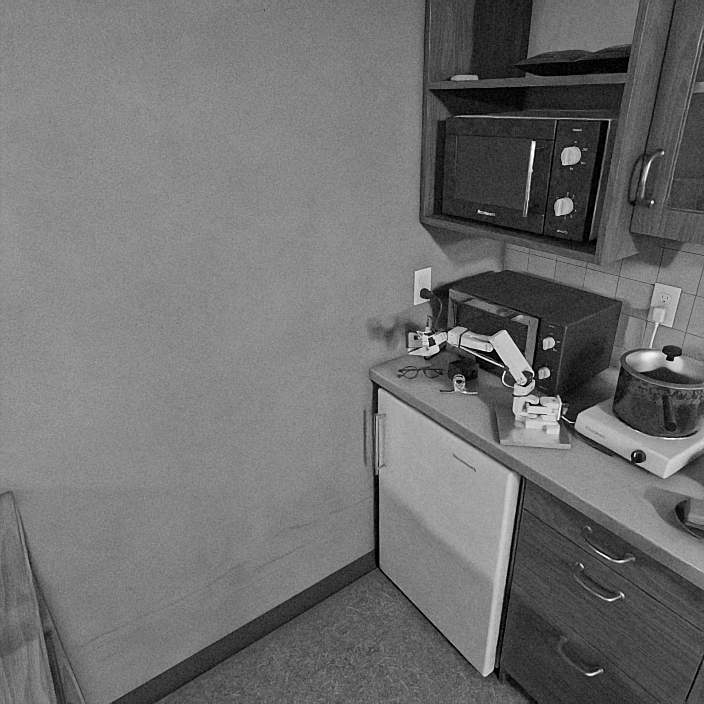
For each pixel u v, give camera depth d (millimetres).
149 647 1581
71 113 1015
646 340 1564
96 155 1063
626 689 1240
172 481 1429
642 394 1216
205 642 1710
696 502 1062
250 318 1396
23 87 960
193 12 1076
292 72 1236
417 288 1708
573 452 1290
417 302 1731
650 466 1194
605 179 1193
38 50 954
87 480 1288
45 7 939
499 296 1575
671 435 1227
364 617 1913
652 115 1093
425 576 1789
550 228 1282
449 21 1411
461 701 1641
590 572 1232
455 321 1682
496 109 1617
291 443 1630
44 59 963
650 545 1038
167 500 1441
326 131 1338
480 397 1532
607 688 1289
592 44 1450
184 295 1270
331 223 1440
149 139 1109
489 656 1626
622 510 1110
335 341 1592
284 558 1790
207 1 1083
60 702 1180
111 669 1528
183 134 1144
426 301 1754
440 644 1812
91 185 1076
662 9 992
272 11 1163
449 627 1752
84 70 1004
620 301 1513
